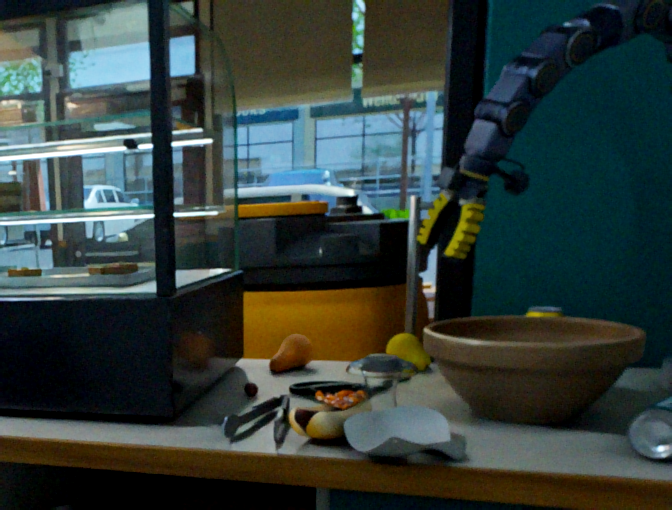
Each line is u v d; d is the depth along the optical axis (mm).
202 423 1210
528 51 1004
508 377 1071
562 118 1453
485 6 1471
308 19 4725
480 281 1565
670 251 1435
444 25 4462
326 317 2476
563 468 930
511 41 1457
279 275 2470
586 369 1027
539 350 1030
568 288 1510
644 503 881
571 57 986
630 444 953
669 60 1117
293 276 2460
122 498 1862
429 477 964
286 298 2493
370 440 1033
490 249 1546
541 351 1029
